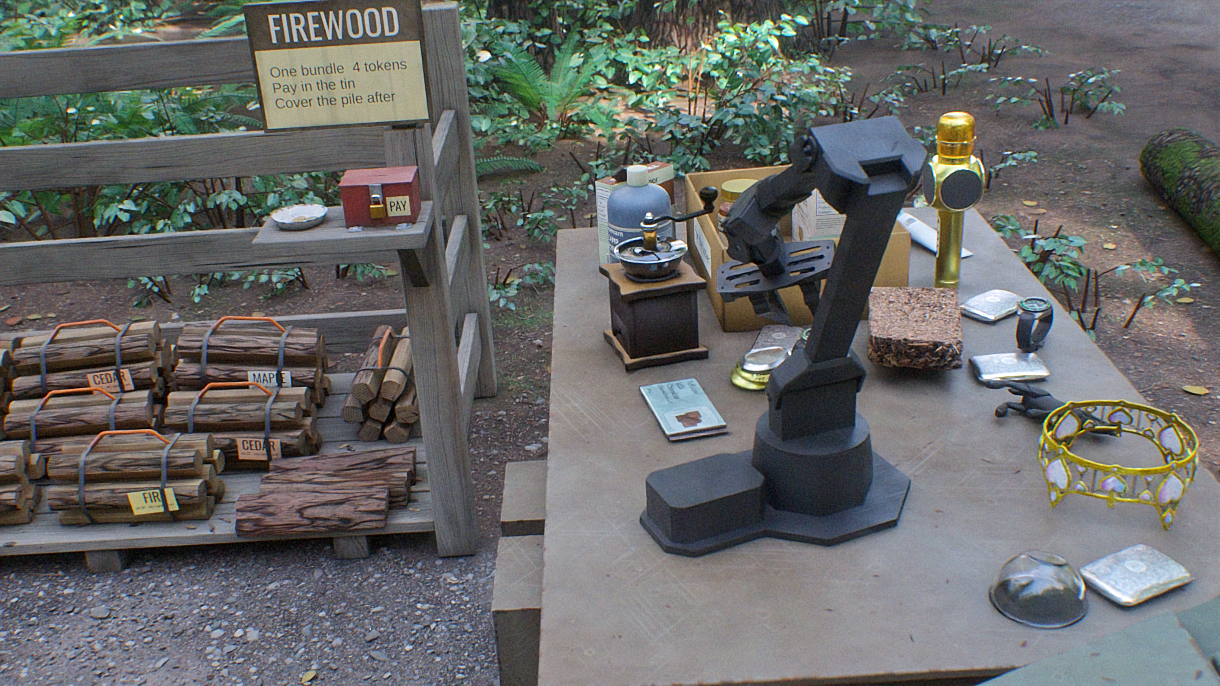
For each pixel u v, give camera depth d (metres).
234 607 2.909
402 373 3.357
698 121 5.420
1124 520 1.331
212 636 2.813
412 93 2.560
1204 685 0.869
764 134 6.034
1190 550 1.276
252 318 3.335
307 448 3.277
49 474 3.019
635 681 1.149
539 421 3.629
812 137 1.159
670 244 1.734
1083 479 1.409
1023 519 1.345
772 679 1.141
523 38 6.394
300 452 3.202
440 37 3.342
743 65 5.527
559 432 1.585
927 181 1.860
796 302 1.813
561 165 5.936
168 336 3.728
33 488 3.164
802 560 1.303
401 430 3.339
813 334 1.293
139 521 3.072
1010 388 1.570
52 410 3.267
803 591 1.255
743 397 1.639
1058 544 1.300
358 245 2.487
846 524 1.341
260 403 3.225
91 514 3.066
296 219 2.564
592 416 1.618
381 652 2.719
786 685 1.143
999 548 1.300
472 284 3.633
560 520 1.401
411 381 3.372
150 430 3.036
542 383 3.856
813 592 1.252
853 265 1.202
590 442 1.557
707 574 1.291
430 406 2.861
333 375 3.763
